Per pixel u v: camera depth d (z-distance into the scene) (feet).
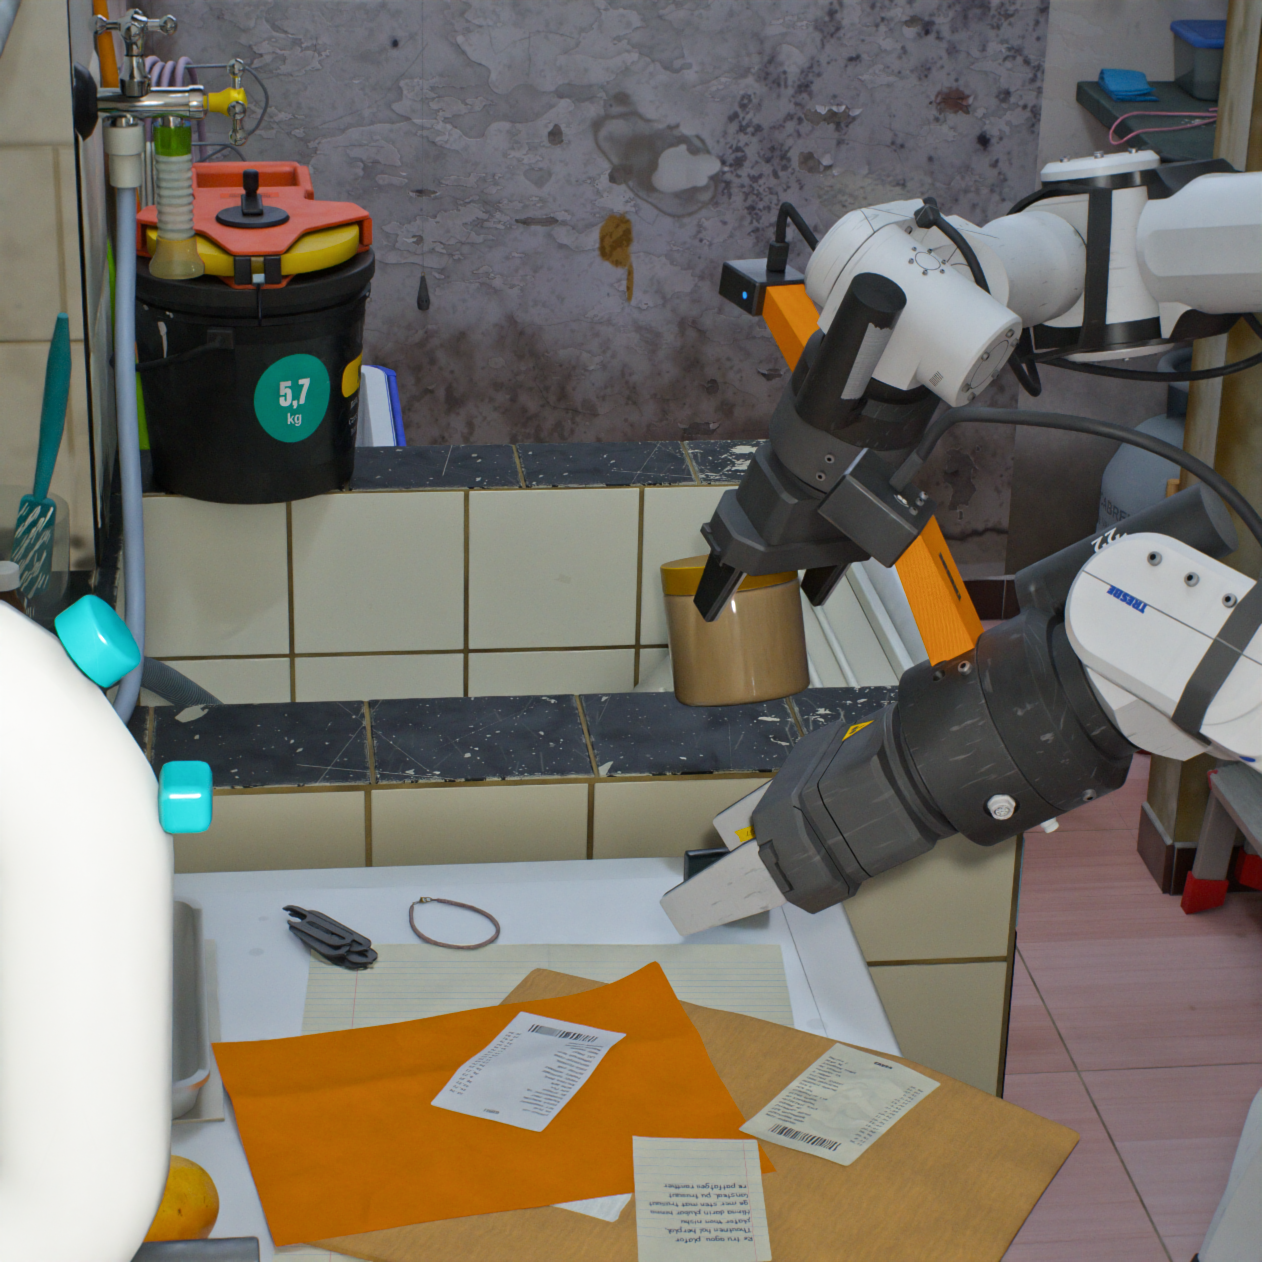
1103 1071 11.028
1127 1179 10.360
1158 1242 10.008
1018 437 14.737
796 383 5.797
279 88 13.602
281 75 13.578
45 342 7.373
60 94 7.137
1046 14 13.901
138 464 7.113
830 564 6.093
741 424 14.523
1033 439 14.751
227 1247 1.563
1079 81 14.056
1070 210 6.231
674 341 14.310
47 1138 1.476
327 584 8.322
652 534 8.381
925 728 4.203
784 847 4.247
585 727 6.805
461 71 13.674
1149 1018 11.400
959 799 4.198
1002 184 14.203
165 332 7.908
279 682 8.423
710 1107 5.508
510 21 13.615
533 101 13.776
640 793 6.585
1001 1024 6.938
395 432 10.446
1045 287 6.026
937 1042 6.935
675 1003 5.811
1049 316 6.138
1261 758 3.900
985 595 15.027
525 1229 5.131
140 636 6.938
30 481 7.510
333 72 13.602
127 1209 1.505
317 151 13.736
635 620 8.481
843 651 7.670
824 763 4.362
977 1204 5.254
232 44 13.500
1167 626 3.974
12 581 6.888
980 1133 5.496
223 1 13.417
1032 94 14.044
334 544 8.278
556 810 6.576
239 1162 5.327
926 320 5.561
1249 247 5.916
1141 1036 11.273
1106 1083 10.950
